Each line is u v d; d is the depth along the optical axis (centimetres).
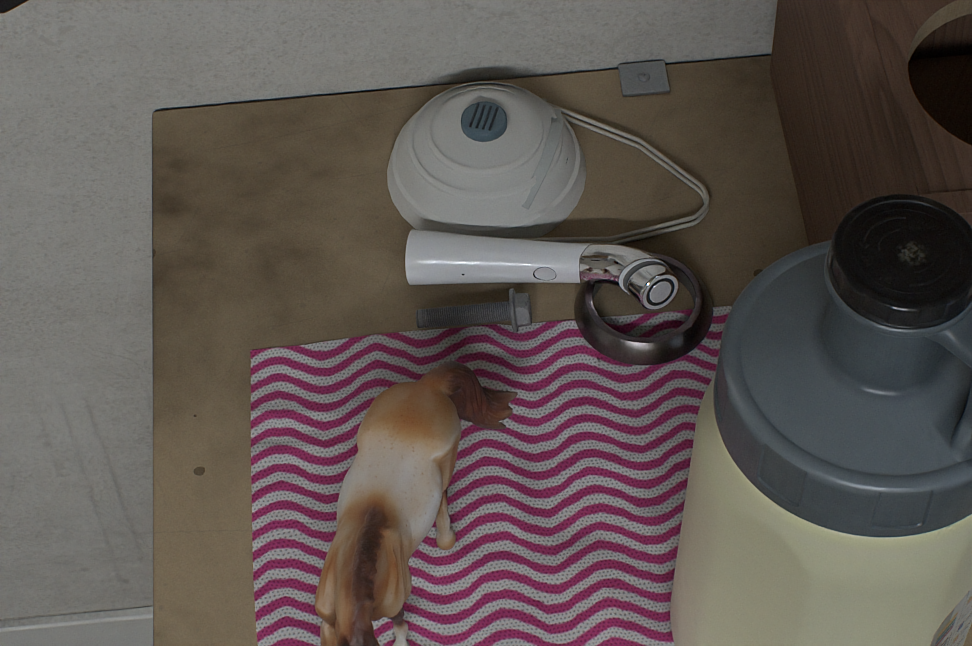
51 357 160.2
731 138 135.0
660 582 116.8
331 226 132.1
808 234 129.5
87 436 169.3
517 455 121.7
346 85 138.6
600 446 122.0
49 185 144.1
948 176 107.3
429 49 136.5
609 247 125.5
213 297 129.3
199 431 123.7
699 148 134.6
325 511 120.1
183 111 138.0
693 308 127.5
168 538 119.7
